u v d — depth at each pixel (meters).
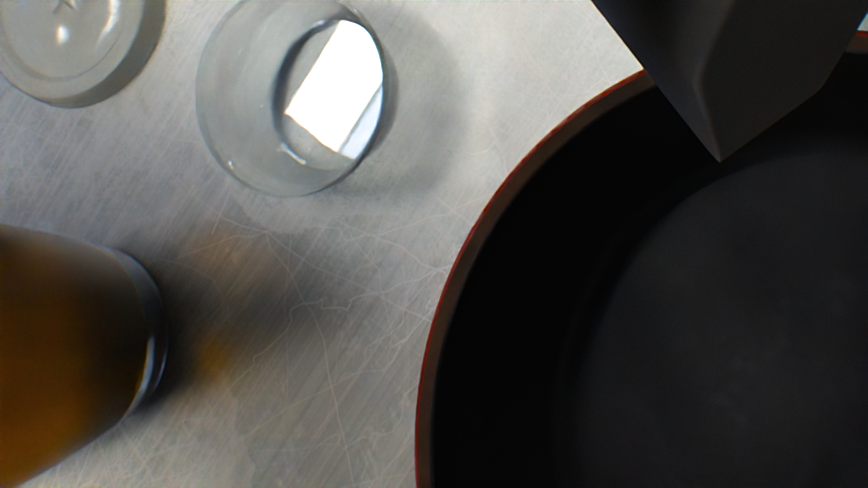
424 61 0.393
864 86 0.319
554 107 0.377
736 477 0.342
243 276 0.406
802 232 0.343
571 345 0.361
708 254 0.352
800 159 0.346
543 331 0.356
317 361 0.394
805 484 0.336
